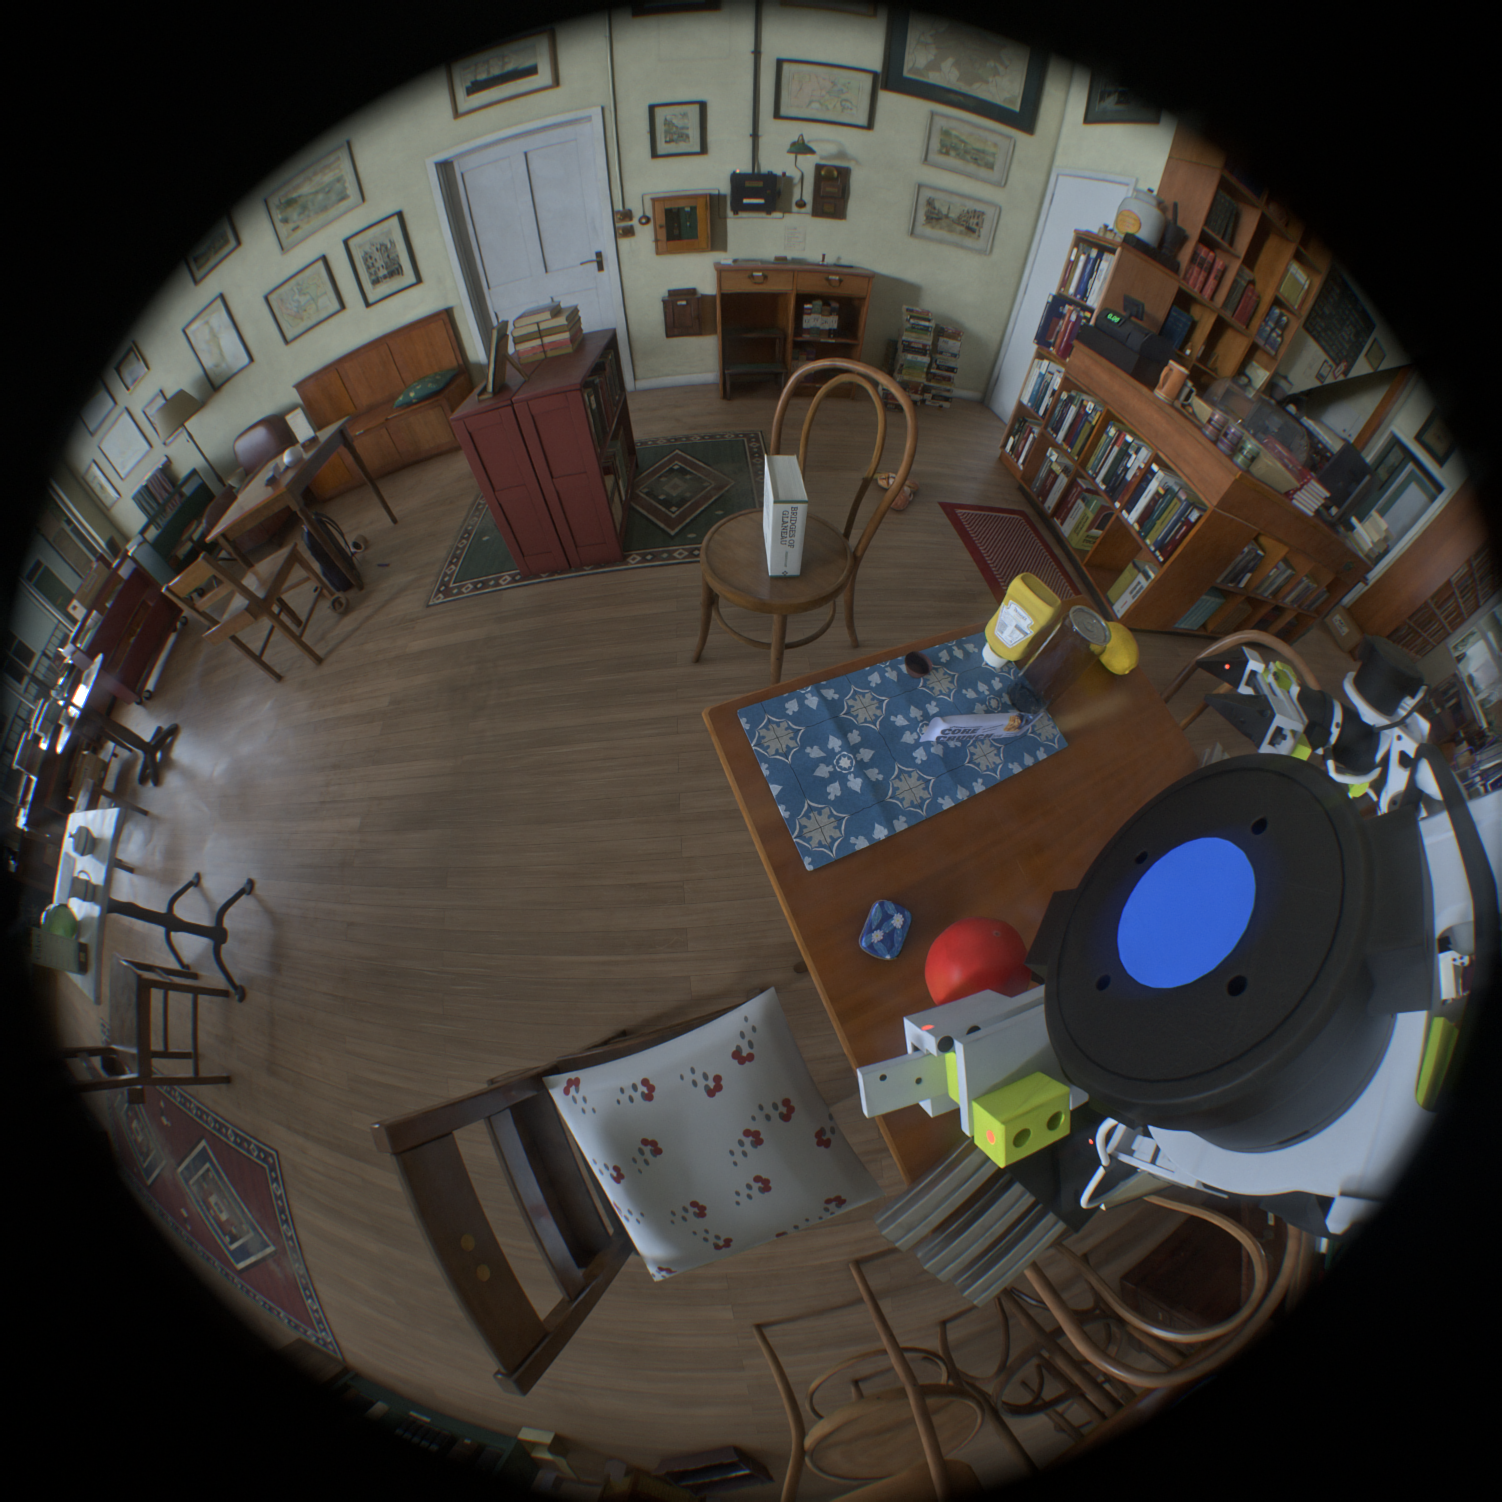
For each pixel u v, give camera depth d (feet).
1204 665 1.108
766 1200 1.435
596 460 4.158
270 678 4.879
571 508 4.691
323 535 4.441
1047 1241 0.846
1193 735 4.742
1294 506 2.622
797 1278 2.355
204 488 5.258
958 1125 1.193
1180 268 2.289
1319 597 4.146
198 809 3.835
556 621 5.158
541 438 3.772
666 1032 2.116
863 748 1.771
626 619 5.162
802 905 1.537
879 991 1.412
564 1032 3.312
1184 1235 1.842
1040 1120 0.337
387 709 4.618
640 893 3.867
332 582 5.257
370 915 3.578
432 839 3.973
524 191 3.525
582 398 3.464
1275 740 0.747
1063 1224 0.871
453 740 4.453
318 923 3.459
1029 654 2.042
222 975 2.924
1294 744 0.736
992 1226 0.916
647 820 4.152
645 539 5.777
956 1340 1.844
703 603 4.103
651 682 4.786
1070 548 5.857
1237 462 2.549
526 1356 0.590
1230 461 2.598
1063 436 5.282
